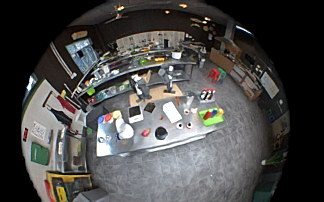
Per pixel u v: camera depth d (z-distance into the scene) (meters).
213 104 0.938
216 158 1.340
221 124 0.815
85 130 1.958
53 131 0.777
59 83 0.819
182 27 2.347
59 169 0.637
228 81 2.295
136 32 2.652
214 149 1.422
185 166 1.384
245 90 1.895
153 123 0.909
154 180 1.340
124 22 1.618
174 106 0.972
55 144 0.787
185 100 0.922
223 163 1.264
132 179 1.374
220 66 2.707
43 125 0.474
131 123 0.938
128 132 0.736
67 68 0.929
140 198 1.199
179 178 1.306
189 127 0.824
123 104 2.125
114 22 1.352
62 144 0.838
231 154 1.295
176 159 1.458
